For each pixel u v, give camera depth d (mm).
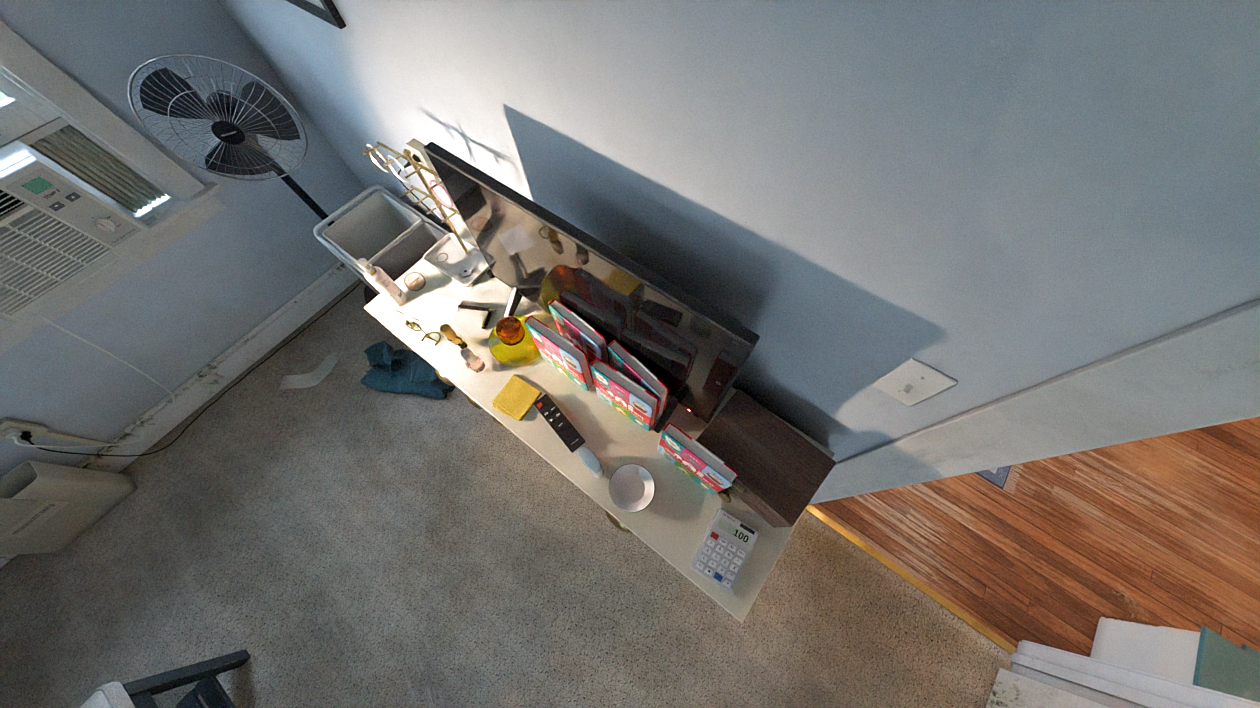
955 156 382
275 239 1841
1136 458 1721
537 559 1627
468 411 1907
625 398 861
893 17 336
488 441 1842
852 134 424
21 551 1575
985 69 325
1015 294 443
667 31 465
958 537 1614
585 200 842
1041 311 439
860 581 1559
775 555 864
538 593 1576
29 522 1542
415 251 1606
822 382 801
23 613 1603
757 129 486
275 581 1623
